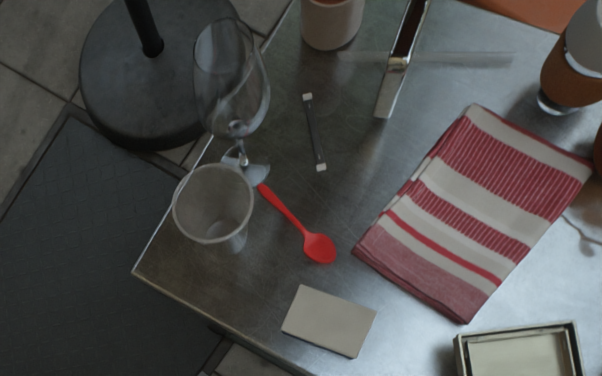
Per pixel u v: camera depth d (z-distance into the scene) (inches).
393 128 24.39
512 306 22.61
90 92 50.10
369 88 24.80
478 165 22.87
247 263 25.72
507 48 23.38
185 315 48.74
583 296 21.96
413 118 24.19
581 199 22.20
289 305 25.06
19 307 53.34
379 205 24.31
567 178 21.83
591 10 18.16
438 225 23.24
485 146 22.85
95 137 52.44
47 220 53.20
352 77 25.04
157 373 49.06
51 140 53.95
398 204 23.44
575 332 20.04
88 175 52.35
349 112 24.96
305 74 25.63
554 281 22.27
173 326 48.97
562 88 20.55
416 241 23.48
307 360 24.67
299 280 25.02
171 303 49.18
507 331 21.18
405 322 23.68
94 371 50.72
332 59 25.34
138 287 50.14
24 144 54.55
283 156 25.63
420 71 24.26
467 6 23.93
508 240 22.39
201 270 26.30
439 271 23.00
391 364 23.70
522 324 22.47
